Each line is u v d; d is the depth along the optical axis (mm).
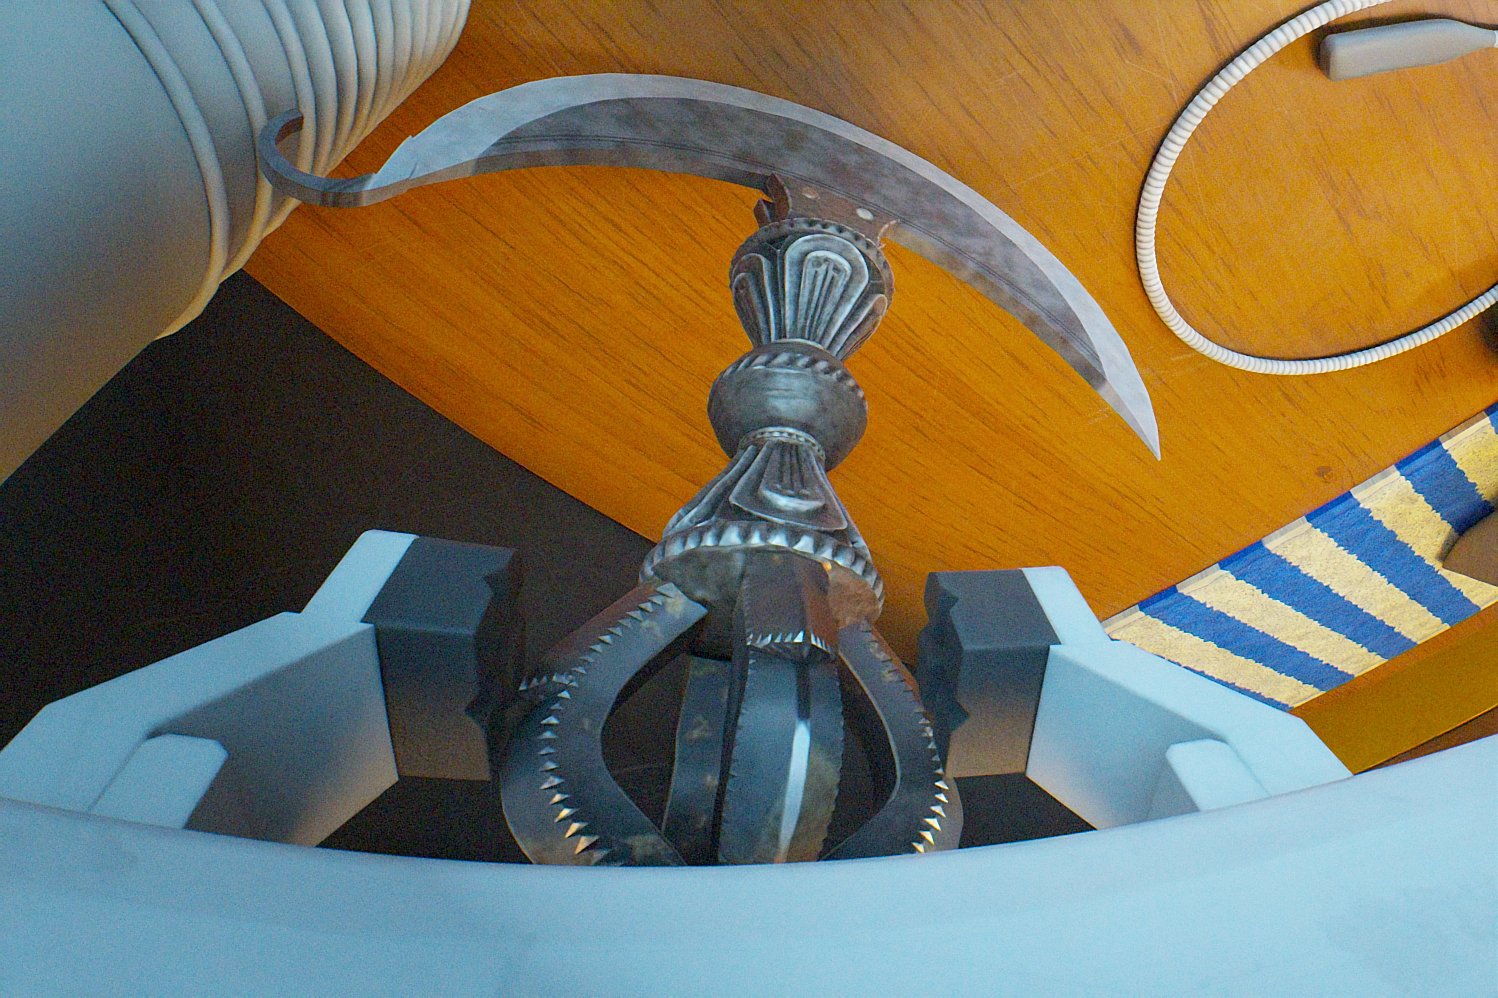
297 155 100
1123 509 308
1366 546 371
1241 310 269
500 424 209
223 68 80
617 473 231
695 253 202
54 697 73
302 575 137
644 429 225
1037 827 327
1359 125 244
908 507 275
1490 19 238
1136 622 352
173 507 116
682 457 235
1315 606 392
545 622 195
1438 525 382
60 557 88
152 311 70
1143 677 70
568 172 180
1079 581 328
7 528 80
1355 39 217
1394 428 331
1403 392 319
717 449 237
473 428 206
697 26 174
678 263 202
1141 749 67
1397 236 272
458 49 157
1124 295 251
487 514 199
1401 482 348
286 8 92
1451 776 52
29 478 89
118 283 63
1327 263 269
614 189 186
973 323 240
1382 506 355
